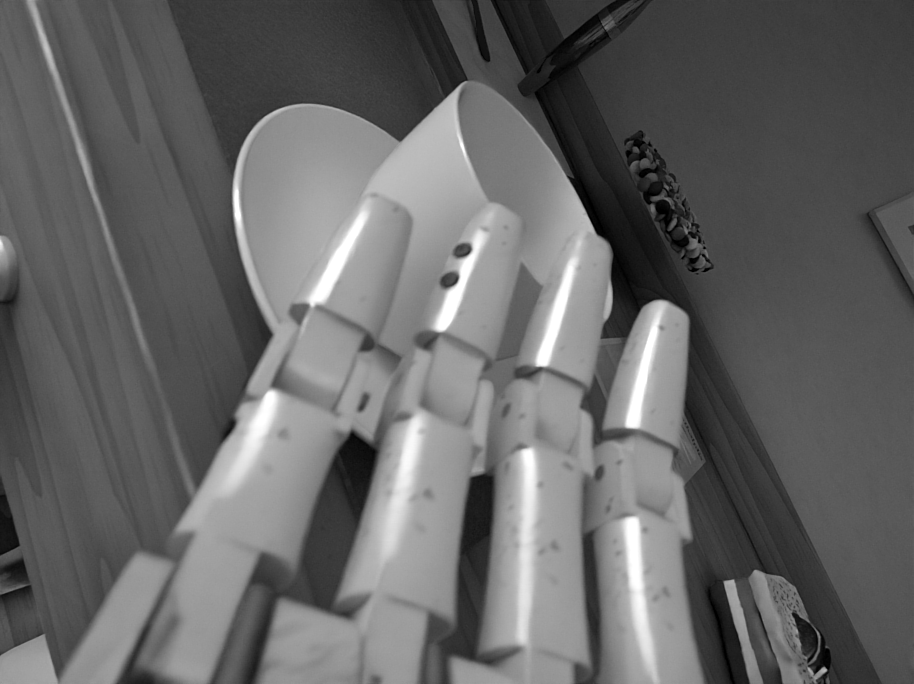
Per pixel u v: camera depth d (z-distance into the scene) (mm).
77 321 165
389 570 65
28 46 167
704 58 536
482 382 92
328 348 81
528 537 79
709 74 535
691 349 544
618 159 565
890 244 468
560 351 100
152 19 201
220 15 228
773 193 515
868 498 496
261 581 65
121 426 157
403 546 68
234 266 184
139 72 186
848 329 494
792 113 503
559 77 534
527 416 93
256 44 239
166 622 51
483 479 238
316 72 268
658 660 76
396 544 68
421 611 64
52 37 166
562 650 70
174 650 51
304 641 55
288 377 77
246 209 168
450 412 88
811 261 504
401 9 394
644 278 561
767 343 527
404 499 73
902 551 487
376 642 60
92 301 160
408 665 60
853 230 487
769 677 346
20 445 219
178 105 194
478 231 101
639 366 108
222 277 178
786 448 526
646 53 563
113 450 161
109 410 160
